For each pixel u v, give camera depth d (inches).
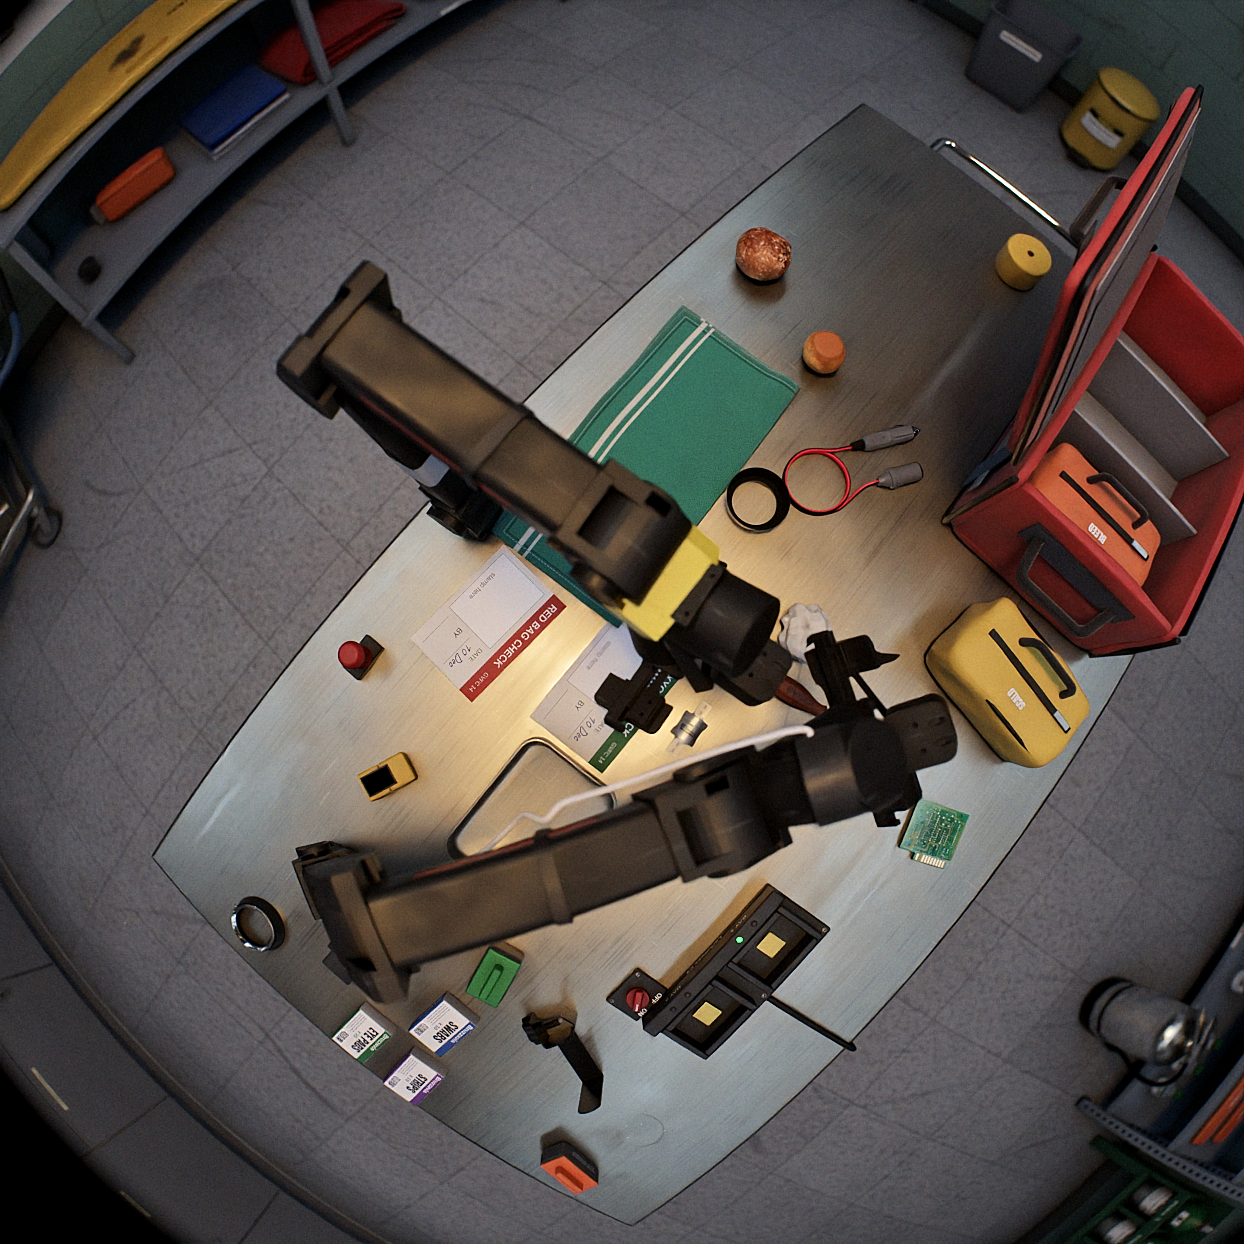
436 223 72.84
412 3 66.14
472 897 15.63
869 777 17.94
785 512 33.79
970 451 36.19
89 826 56.30
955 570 34.90
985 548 33.80
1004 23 71.70
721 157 77.66
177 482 64.79
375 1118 54.01
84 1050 38.41
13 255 39.43
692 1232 54.06
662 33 81.57
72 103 37.77
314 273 70.52
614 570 17.72
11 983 34.94
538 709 31.84
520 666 32.17
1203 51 60.94
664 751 32.06
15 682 57.78
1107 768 68.32
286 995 27.69
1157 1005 52.74
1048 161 83.55
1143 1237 34.08
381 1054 27.67
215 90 59.12
